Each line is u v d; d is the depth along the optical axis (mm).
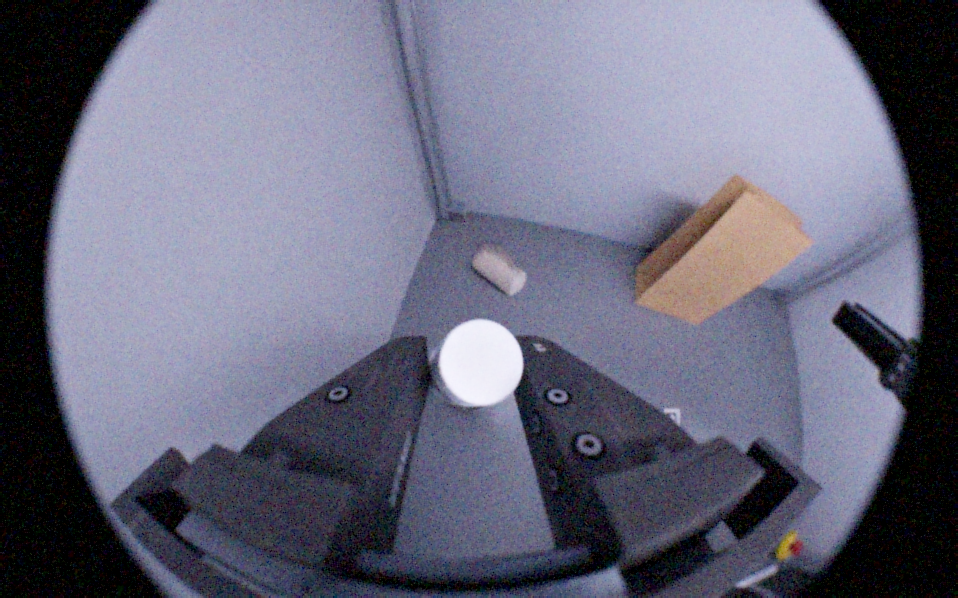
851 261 196
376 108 259
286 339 205
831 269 264
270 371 183
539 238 558
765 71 117
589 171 403
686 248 354
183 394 89
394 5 175
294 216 191
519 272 436
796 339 382
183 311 93
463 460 362
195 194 89
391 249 409
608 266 521
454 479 347
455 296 499
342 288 294
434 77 297
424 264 535
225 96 82
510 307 485
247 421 150
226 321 132
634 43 183
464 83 302
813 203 208
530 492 333
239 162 116
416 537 295
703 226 303
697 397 377
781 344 396
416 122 348
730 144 237
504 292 500
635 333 450
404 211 425
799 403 311
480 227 577
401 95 300
